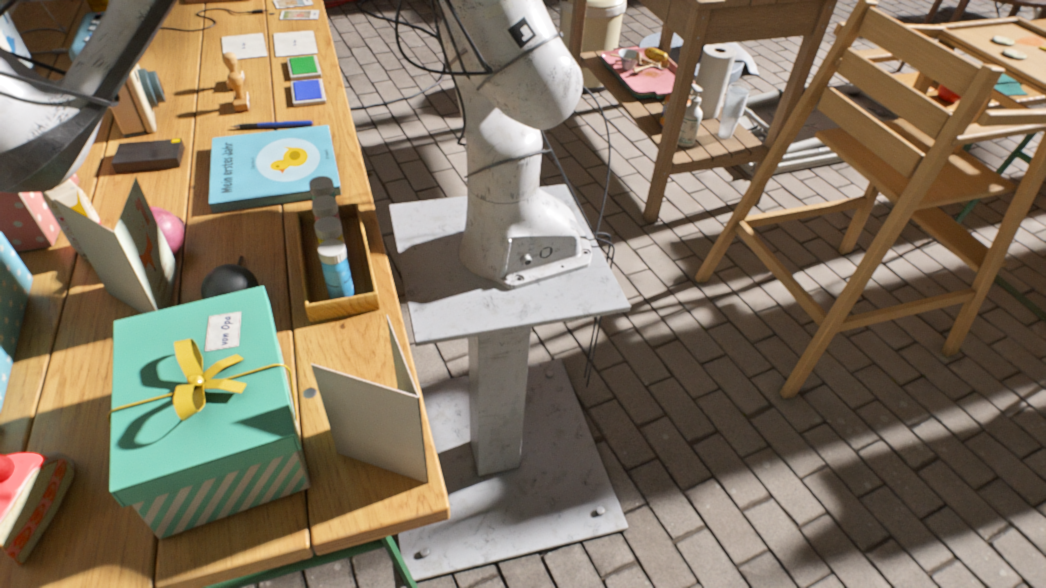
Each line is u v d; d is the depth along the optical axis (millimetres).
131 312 788
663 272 2030
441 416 1584
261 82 1232
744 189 2389
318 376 566
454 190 2299
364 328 787
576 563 1349
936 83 2041
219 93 1194
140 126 1065
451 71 782
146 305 761
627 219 2222
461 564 1323
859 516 1456
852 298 1472
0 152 499
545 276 1009
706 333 1847
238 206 941
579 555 1361
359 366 744
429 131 2592
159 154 1006
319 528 602
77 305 792
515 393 1273
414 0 3603
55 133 515
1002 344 1870
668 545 1386
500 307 967
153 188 973
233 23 1426
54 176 530
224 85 1217
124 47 522
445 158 2448
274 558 586
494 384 1233
